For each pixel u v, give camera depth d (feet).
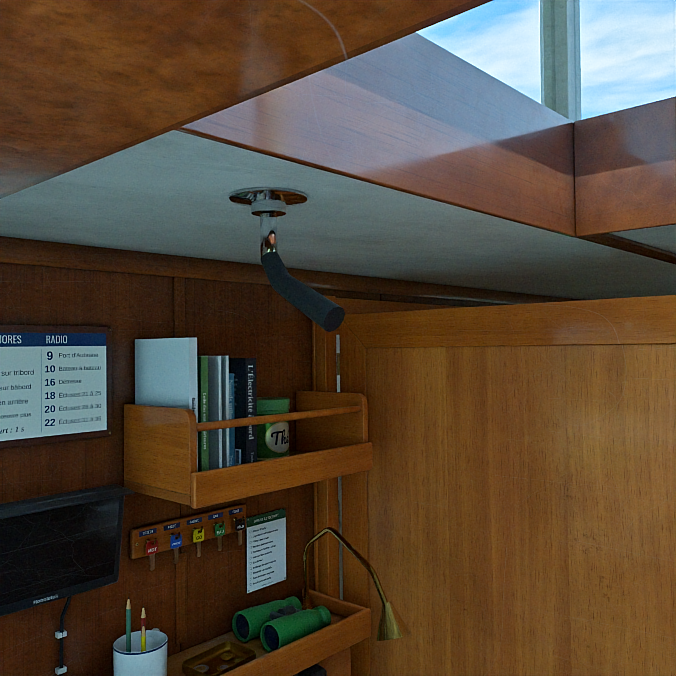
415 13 0.499
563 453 3.769
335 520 4.847
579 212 3.299
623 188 3.158
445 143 2.478
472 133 2.620
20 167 0.900
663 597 3.412
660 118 3.051
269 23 0.511
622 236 3.570
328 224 3.104
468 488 4.180
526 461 3.919
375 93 2.181
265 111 1.827
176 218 2.918
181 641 4.007
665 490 3.408
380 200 2.614
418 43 2.366
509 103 2.848
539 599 3.860
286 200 2.487
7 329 3.296
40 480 3.430
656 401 3.440
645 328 3.466
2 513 2.976
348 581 4.829
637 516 3.499
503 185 2.793
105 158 2.001
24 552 3.113
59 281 3.528
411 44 2.335
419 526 4.429
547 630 3.826
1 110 0.689
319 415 4.055
